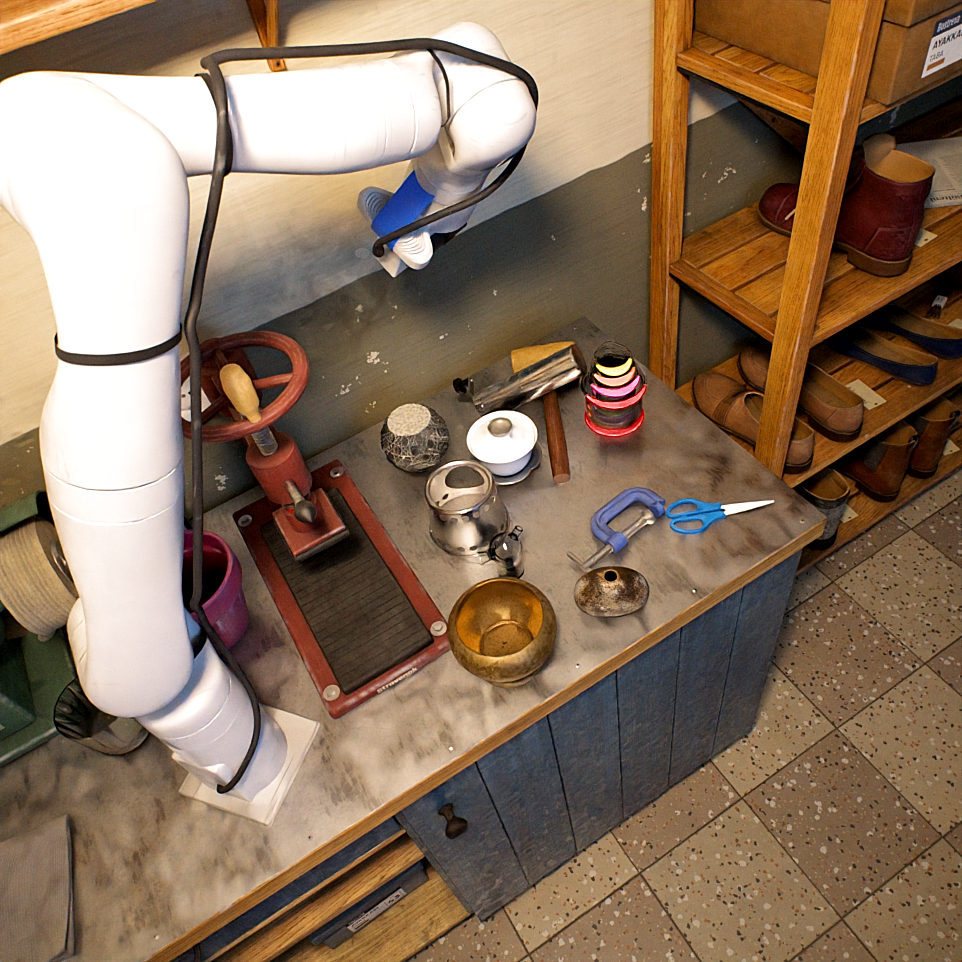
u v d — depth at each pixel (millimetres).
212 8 800
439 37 580
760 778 1588
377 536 1087
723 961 1400
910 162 1142
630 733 1198
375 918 1433
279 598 1044
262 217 962
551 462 1127
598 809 1363
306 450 1236
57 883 857
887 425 1493
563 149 1130
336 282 1073
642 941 1437
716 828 1540
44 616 881
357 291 1100
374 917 1427
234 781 831
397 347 1200
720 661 1206
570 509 1093
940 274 1701
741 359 1616
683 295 1479
